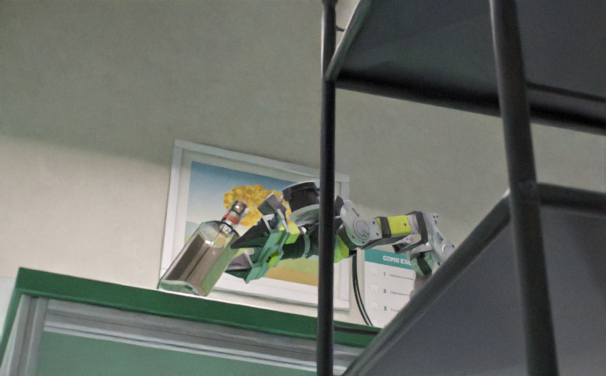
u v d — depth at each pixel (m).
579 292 0.654
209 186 3.082
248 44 3.435
